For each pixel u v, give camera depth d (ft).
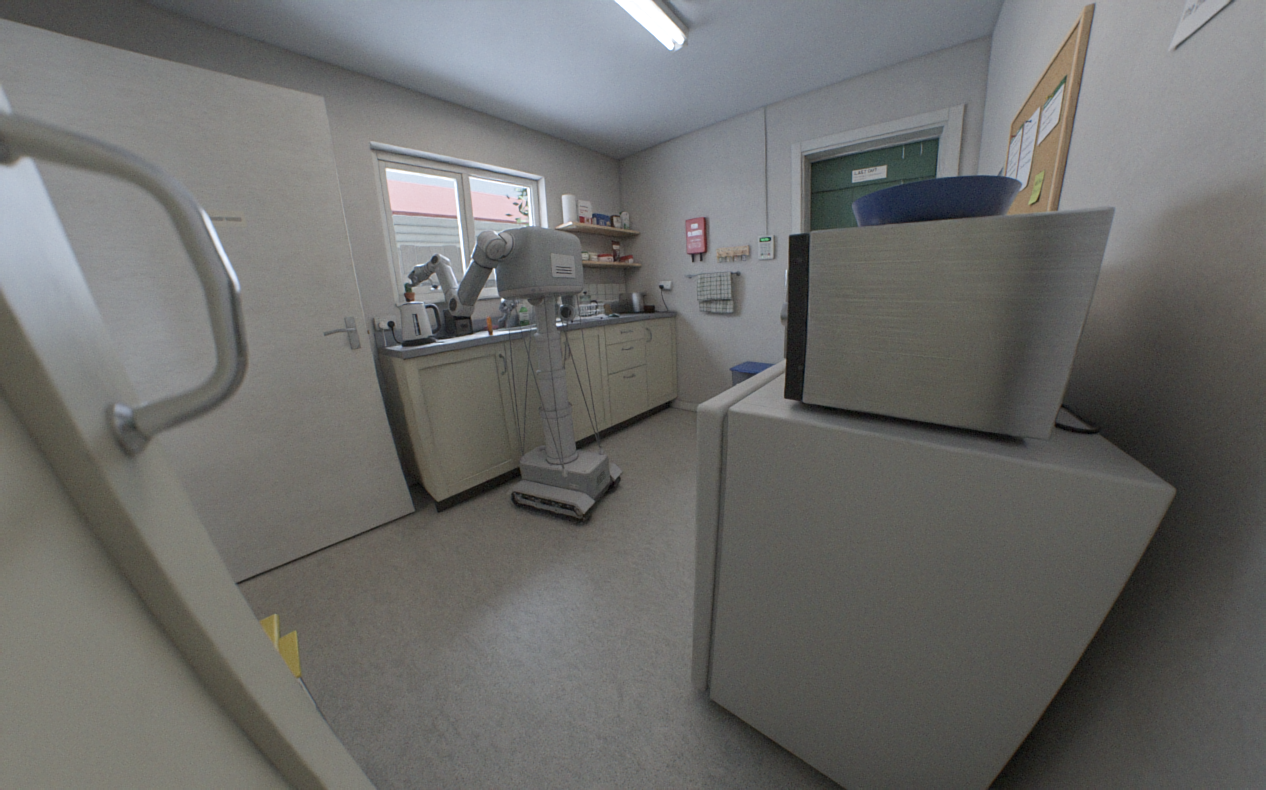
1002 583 1.162
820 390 1.631
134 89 2.673
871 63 5.263
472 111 6.352
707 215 8.586
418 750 2.328
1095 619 0.986
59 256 0.289
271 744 0.393
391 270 6.098
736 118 7.352
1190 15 1.041
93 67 2.470
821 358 1.588
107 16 2.889
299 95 3.599
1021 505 1.076
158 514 0.334
